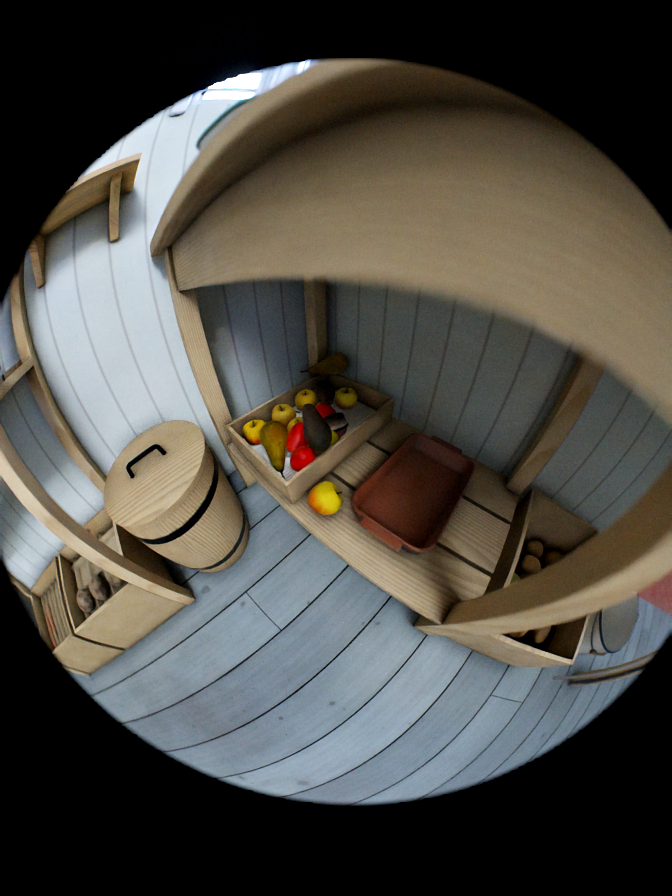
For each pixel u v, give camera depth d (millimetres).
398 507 479
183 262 234
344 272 103
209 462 434
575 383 291
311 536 641
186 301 341
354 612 477
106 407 337
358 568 385
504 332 409
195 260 204
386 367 688
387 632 433
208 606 433
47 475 187
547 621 113
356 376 793
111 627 176
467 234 58
